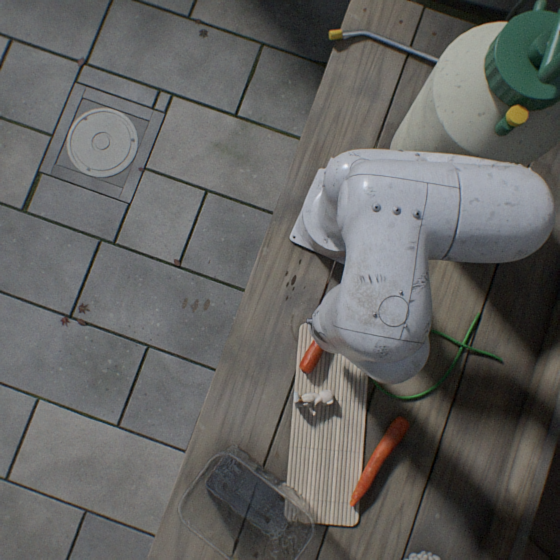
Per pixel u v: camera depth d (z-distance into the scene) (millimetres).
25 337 1647
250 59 1733
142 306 1657
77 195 1691
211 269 1668
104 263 1670
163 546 773
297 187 824
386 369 468
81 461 1612
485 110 541
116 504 1600
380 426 789
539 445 709
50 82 1728
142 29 1744
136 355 1642
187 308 1656
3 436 1619
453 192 345
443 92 568
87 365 1639
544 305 807
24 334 1648
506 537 710
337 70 842
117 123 1714
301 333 797
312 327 640
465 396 794
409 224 343
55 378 1635
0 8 1752
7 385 1639
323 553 772
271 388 794
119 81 1727
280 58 1735
